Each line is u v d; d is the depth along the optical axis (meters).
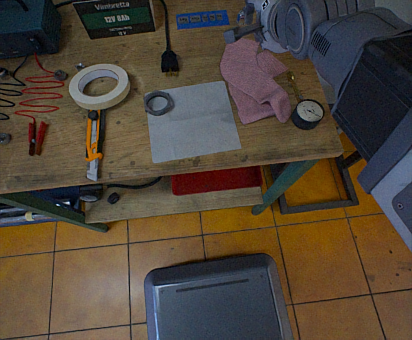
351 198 1.161
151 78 0.529
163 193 0.961
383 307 1.038
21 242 1.147
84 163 0.464
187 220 1.174
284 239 1.138
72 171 0.459
